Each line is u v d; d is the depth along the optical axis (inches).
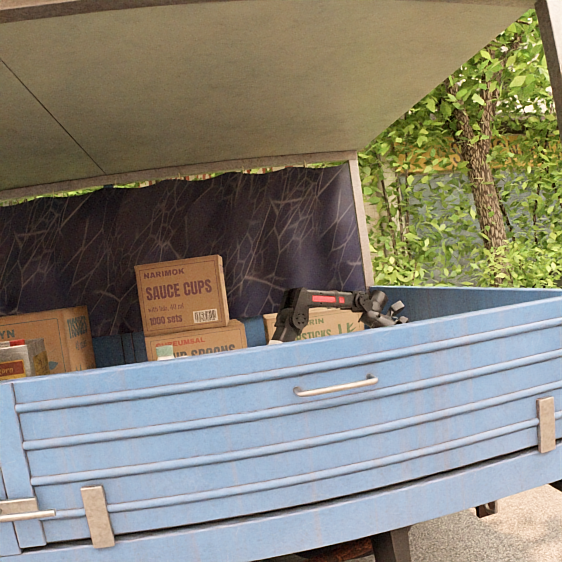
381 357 34.09
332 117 74.63
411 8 41.72
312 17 42.05
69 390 30.86
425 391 35.07
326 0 39.21
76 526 30.94
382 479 34.62
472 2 37.77
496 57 200.22
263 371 33.04
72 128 61.86
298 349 33.43
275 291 96.06
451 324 35.36
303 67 53.70
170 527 33.28
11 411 29.88
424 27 45.81
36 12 31.33
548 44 37.76
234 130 75.31
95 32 38.91
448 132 192.10
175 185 92.07
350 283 97.97
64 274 88.46
